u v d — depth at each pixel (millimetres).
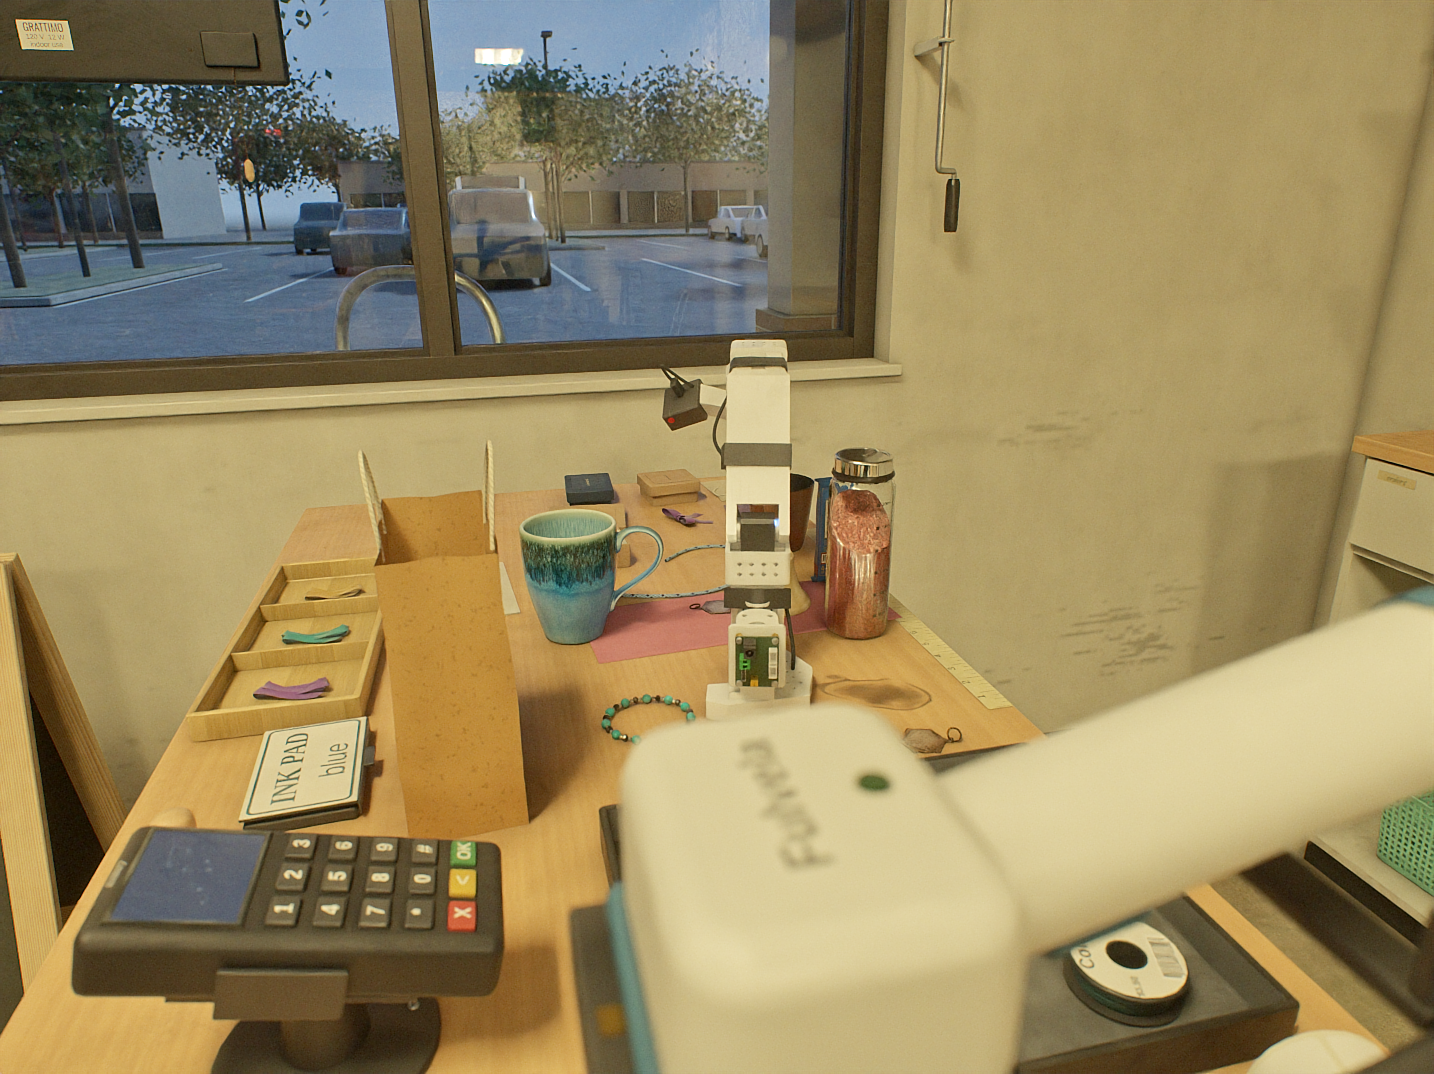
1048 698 2202
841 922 121
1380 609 175
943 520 1983
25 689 1227
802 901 123
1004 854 145
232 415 1592
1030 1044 442
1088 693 2225
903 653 839
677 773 151
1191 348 1993
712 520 1205
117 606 1646
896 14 1679
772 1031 116
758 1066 118
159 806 635
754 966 116
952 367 1877
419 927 404
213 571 1665
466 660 567
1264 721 154
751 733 163
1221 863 151
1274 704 155
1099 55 1747
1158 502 2099
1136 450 2041
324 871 425
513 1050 447
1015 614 2103
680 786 148
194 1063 442
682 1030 122
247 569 1678
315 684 775
